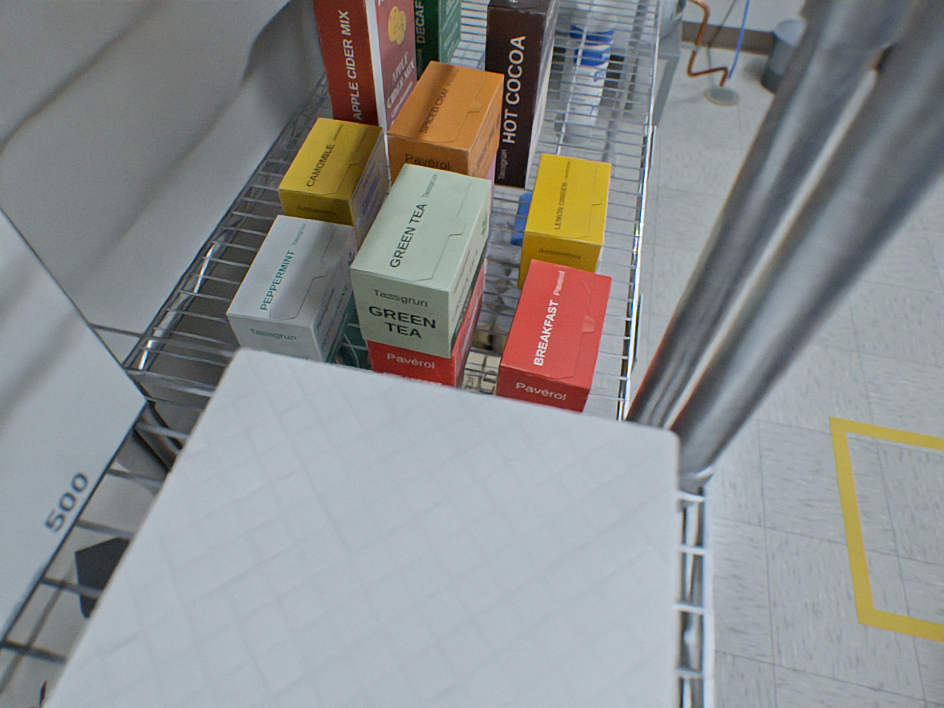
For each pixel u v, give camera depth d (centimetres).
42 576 24.2
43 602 31.7
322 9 59.8
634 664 17.2
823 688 127.5
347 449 20.9
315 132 63.6
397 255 42.4
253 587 18.1
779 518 149.0
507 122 65.1
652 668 17.1
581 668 17.1
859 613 136.4
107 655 17.0
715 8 268.8
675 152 234.1
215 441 20.9
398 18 67.5
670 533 19.4
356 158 61.3
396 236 43.5
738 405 22.8
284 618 17.6
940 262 202.8
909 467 158.1
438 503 19.8
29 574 23.5
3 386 20.8
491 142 58.3
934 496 153.6
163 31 53.8
